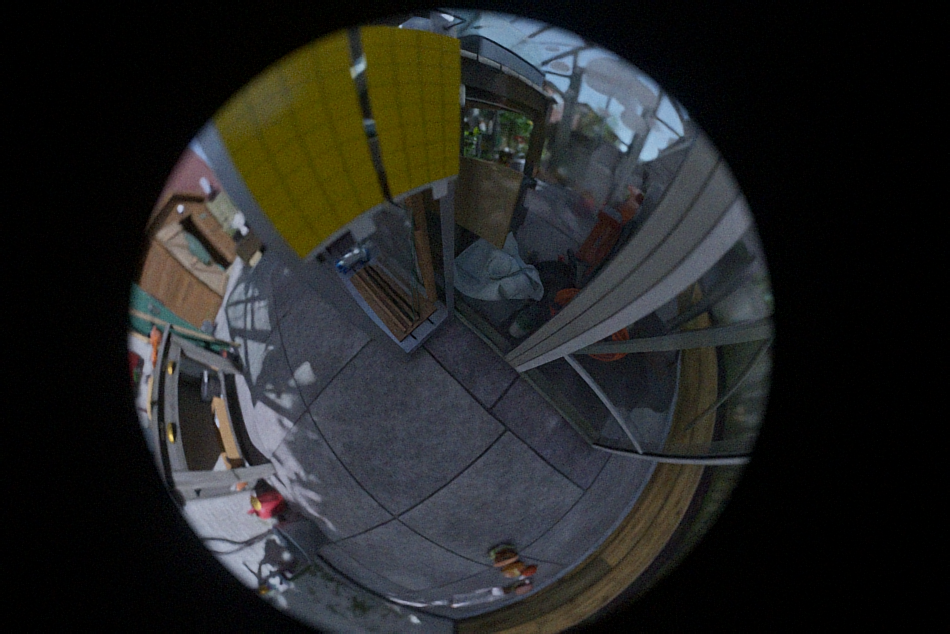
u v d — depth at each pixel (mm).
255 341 639
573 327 244
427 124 73
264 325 677
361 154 70
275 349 623
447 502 424
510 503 411
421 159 108
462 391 574
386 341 393
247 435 406
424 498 432
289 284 778
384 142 72
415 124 68
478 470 473
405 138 78
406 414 546
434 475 468
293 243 86
